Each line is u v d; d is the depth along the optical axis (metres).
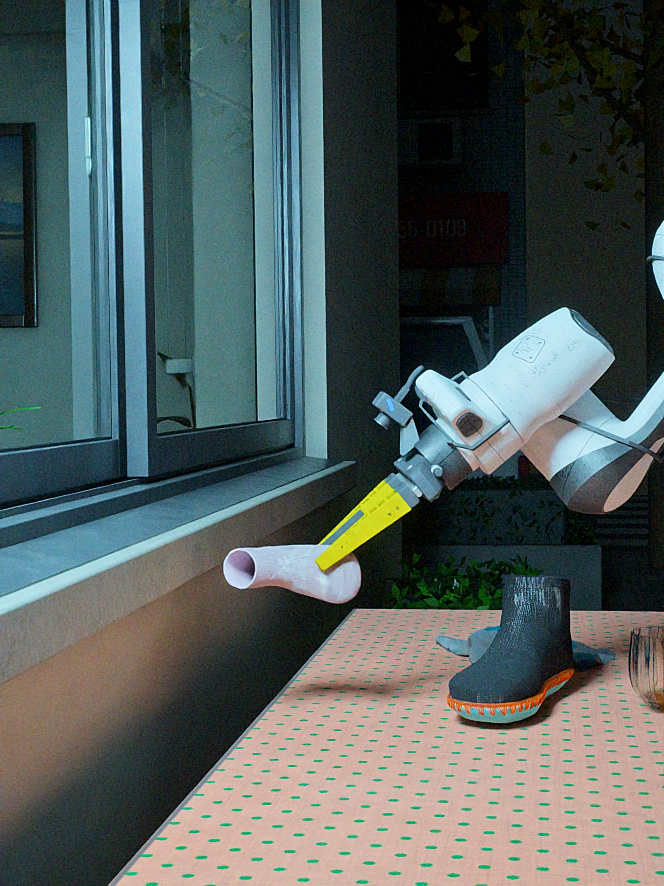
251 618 2.043
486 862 1.051
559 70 9.416
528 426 1.467
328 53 2.859
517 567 3.712
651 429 1.495
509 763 1.327
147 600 1.304
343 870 1.038
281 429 2.623
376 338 3.689
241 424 2.307
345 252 3.094
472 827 1.135
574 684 1.674
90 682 1.304
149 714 1.501
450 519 7.281
